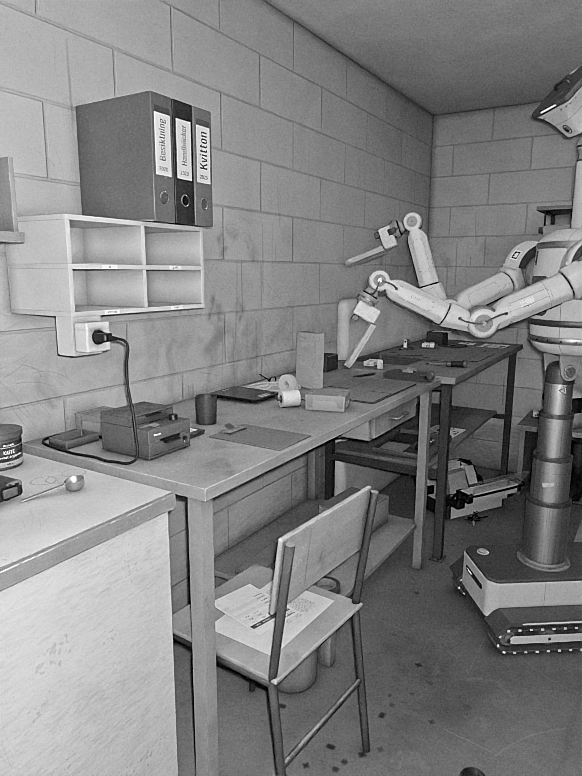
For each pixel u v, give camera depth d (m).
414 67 3.058
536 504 2.257
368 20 2.490
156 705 1.304
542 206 3.415
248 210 2.362
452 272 4.102
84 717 1.129
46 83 1.561
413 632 2.276
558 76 3.185
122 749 1.227
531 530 2.291
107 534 1.101
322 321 2.977
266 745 1.730
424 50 2.823
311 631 1.520
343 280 3.125
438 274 4.155
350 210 3.109
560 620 2.129
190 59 2.000
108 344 1.467
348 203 3.082
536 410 3.814
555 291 1.880
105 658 1.159
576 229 2.033
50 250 1.420
